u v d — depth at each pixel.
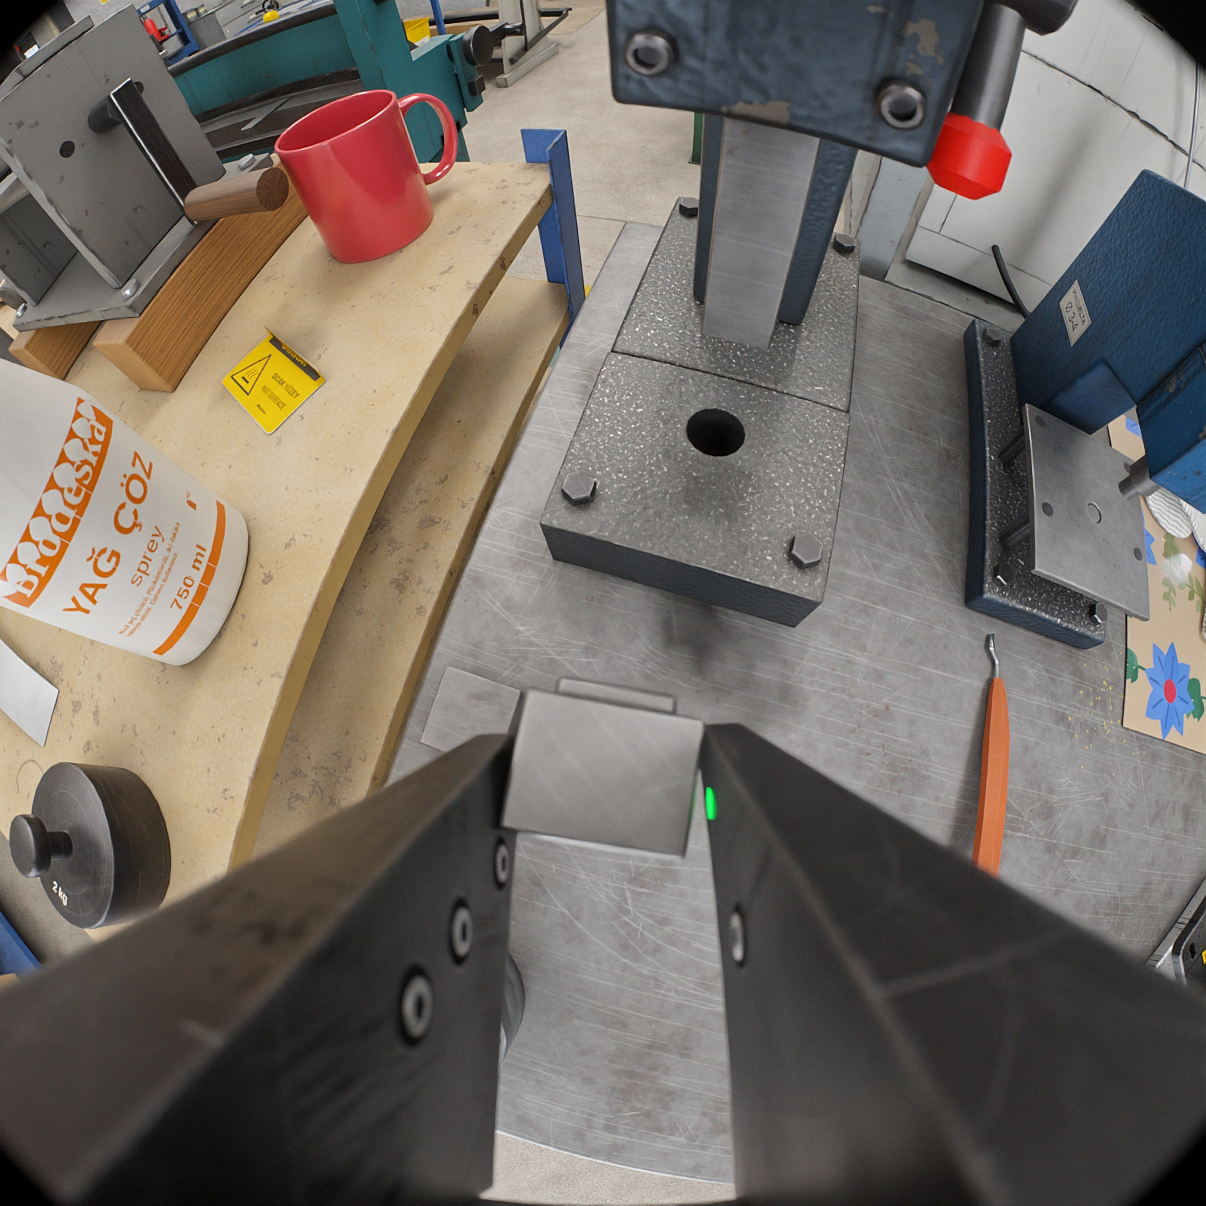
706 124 0.165
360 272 0.303
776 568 0.233
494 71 2.073
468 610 0.284
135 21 0.115
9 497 0.109
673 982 0.224
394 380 0.271
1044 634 0.254
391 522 0.392
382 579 0.379
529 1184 0.788
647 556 0.243
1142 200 0.127
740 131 0.102
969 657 0.258
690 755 0.081
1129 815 0.219
